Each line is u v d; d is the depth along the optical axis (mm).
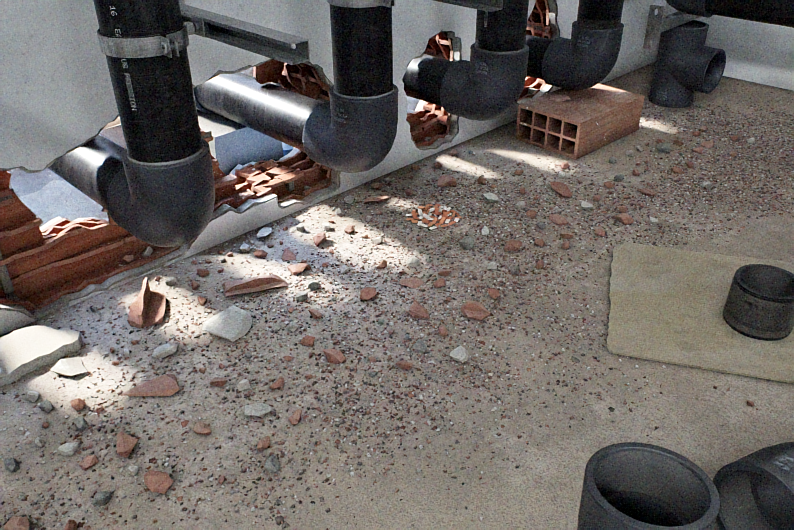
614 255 1412
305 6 1408
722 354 1154
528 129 1965
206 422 1035
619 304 1274
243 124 1606
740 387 1092
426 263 1405
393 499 915
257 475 950
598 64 1825
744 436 1005
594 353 1164
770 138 1948
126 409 1058
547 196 1653
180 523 885
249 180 1608
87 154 1251
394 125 1337
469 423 1030
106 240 1369
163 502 913
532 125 1893
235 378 1115
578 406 1059
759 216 1563
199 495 922
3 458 978
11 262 1253
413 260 1391
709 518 673
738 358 1145
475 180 1729
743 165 1796
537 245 1457
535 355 1160
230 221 1474
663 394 1080
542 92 2148
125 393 1073
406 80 1745
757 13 1886
